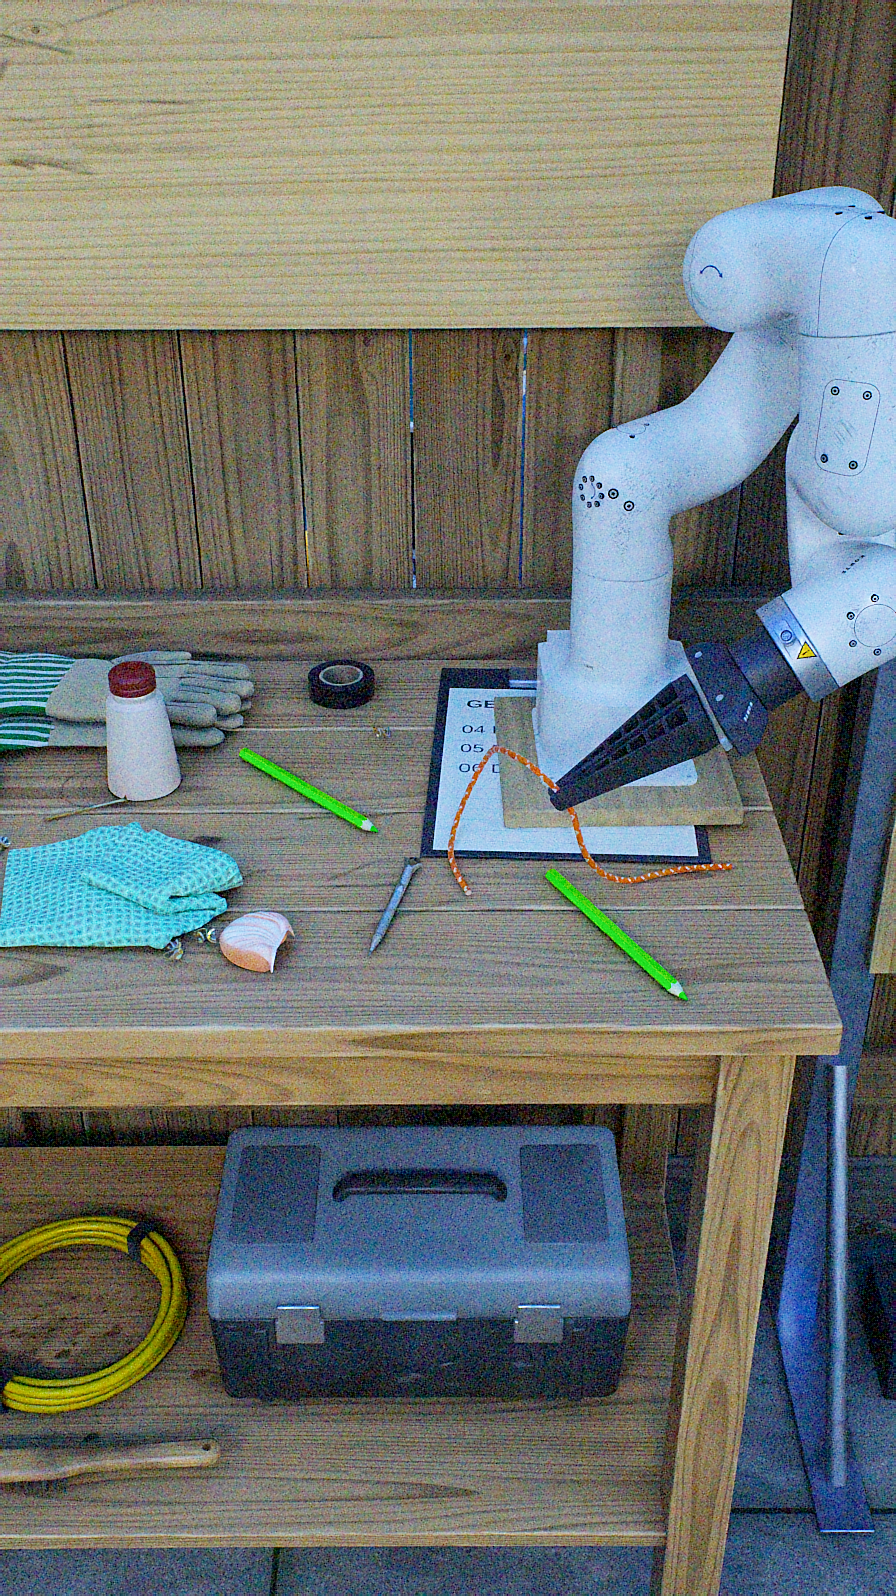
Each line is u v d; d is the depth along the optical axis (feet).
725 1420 4.438
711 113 4.235
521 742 4.518
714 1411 4.418
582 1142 5.294
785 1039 3.605
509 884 4.052
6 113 4.237
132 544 5.174
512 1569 5.639
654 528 4.004
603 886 4.043
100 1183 5.952
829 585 3.577
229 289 4.479
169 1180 5.962
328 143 4.274
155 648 5.256
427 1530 4.767
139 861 3.985
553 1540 4.773
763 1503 5.850
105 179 4.324
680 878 4.071
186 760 4.577
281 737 4.686
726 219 3.443
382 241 4.409
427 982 3.722
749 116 4.239
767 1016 3.613
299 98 4.215
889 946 5.446
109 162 4.301
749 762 4.551
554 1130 5.342
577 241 4.409
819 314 3.311
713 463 4.065
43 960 3.800
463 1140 5.305
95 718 4.630
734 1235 4.047
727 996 3.673
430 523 5.135
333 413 4.942
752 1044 3.613
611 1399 5.146
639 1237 5.716
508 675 4.984
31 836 4.251
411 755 4.594
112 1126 6.553
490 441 4.989
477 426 4.963
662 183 4.328
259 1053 3.628
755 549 5.183
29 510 5.114
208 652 5.264
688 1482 4.586
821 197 3.567
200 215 4.373
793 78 4.435
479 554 5.192
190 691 4.694
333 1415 5.101
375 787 4.448
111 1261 5.638
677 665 4.379
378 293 4.484
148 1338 5.231
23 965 3.785
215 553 5.196
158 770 4.363
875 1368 6.342
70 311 4.512
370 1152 5.261
